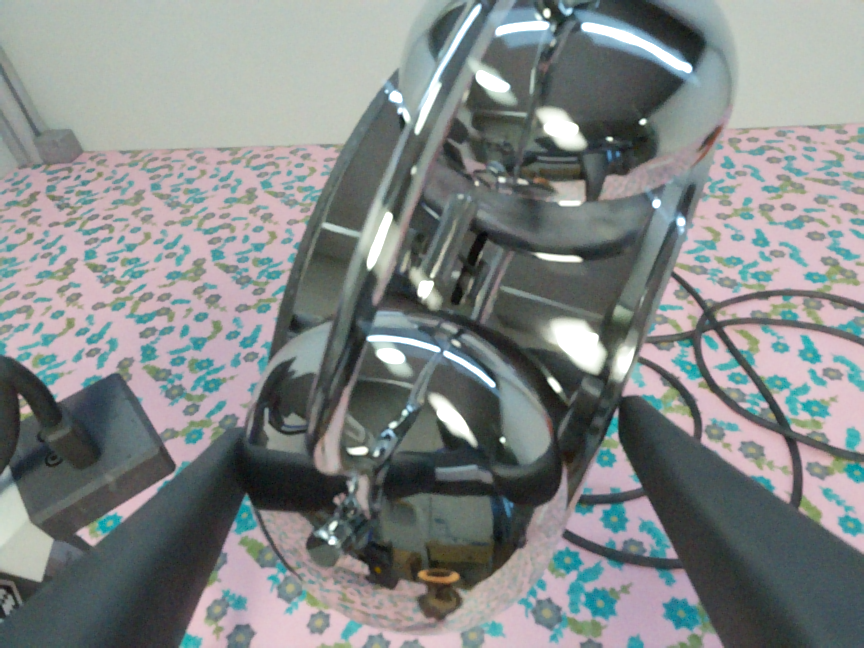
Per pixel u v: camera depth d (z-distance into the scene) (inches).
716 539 2.61
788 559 2.34
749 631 2.33
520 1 3.33
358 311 2.13
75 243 27.88
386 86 4.06
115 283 25.12
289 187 29.87
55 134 34.26
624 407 3.84
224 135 33.66
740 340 19.11
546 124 3.10
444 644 13.28
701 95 3.19
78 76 32.63
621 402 3.90
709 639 12.84
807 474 15.44
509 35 3.24
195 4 29.31
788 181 25.61
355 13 28.52
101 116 34.00
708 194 25.51
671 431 3.39
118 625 2.44
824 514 14.62
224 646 13.75
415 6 27.95
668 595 13.57
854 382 17.45
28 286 25.60
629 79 3.10
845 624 2.03
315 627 13.84
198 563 3.11
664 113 3.11
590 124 3.08
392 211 2.09
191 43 30.57
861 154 26.58
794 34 26.59
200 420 18.94
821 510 14.70
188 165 32.92
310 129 32.68
